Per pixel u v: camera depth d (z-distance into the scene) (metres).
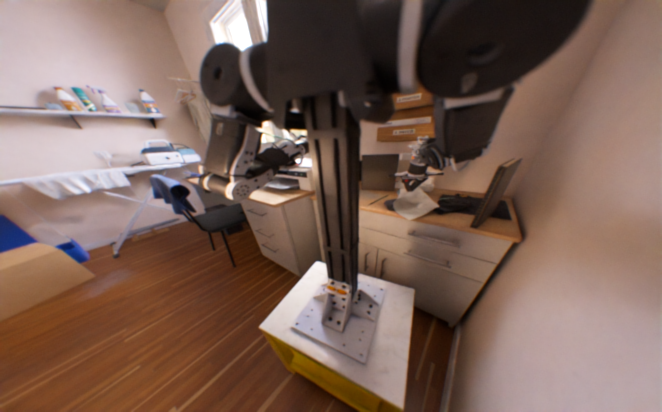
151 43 1.573
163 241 1.728
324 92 0.194
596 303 0.210
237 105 0.268
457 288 0.663
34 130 1.290
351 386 0.549
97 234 1.673
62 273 1.157
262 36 1.098
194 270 1.293
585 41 0.502
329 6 0.154
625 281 0.188
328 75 0.183
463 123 0.228
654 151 0.213
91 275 1.275
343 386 0.550
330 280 0.444
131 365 0.743
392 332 0.448
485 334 0.483
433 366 0.680
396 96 0.791
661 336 0.145
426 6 0.158
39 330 0.918
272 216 0.915
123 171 1.394
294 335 0.455
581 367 0.197
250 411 0.595
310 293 0.577
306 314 0.500
